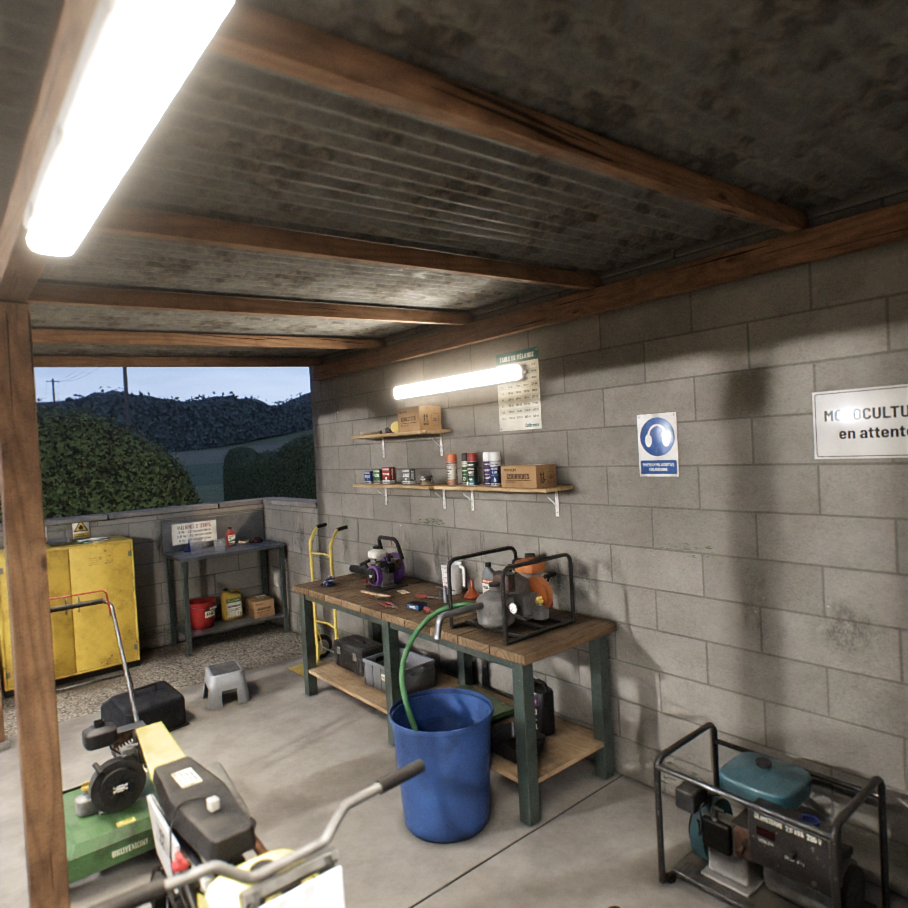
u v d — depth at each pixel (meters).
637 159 1.705
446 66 1.277
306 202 1.919
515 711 2.893
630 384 3.091
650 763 3.122
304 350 5.042
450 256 2.559
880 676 2.332
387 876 2.581
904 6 1.211
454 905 2.398
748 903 2.260
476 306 3.791
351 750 3.684
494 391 3.835
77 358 4.279
